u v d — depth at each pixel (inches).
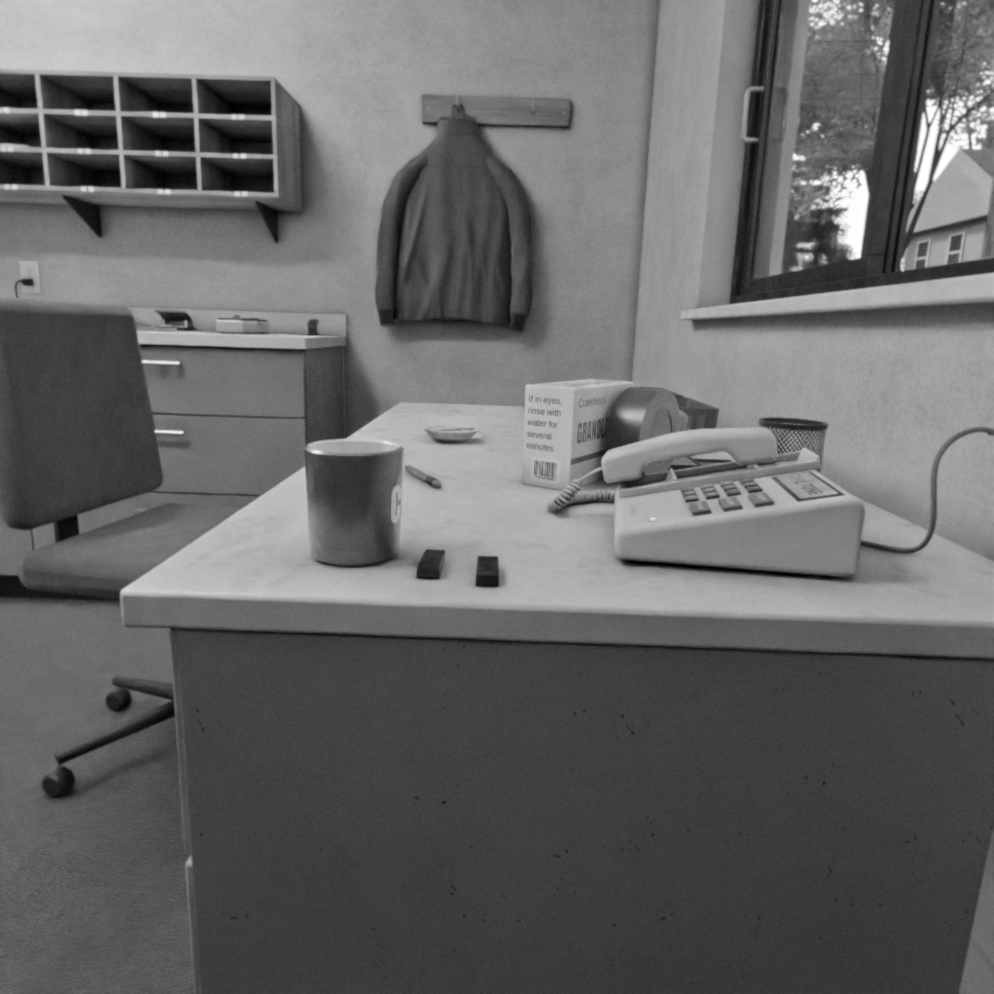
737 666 21.77
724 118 70.59
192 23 101.60
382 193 105.98
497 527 29.81
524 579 23.64
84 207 103.25
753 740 22.29
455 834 23.21
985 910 10.82
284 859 23.53
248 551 25.62
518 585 23.06
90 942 44.76
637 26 100.63
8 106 101.29
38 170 105.88
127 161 95.25
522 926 23.91
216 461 91.79
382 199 106.16
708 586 23.54
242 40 101.94
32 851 52.22
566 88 102.49
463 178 101.64
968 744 22.19
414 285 104.74
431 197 102.20
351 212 106.63
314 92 103.22
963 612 21.97
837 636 21.42
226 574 23.20
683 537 24.80
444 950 24.17
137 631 89.65
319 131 104.32
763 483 28.02
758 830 22.97
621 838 23.12
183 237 107.83
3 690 74.51
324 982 24.54
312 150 104.89
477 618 21.51
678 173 84.95
